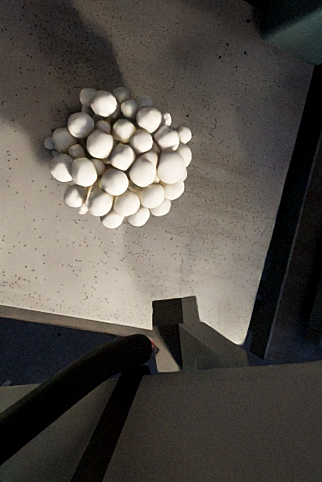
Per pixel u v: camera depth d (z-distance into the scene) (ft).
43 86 1.198
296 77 1.496
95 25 1.235
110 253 1.308
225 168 1.426
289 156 1.513
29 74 1.182
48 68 1.198
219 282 1.455
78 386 0.308
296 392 0.325
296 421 0.303
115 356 0.341
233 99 1.415
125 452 0.292
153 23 1.296
